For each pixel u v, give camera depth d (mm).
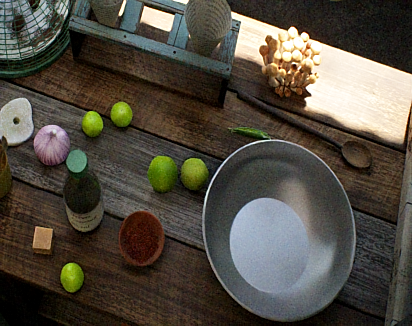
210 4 1096
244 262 1078
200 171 1091
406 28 2309
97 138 1152
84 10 1125
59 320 1486
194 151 1152
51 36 1161
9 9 1235
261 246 1090
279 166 1104
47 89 1182
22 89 1180
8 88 1179
